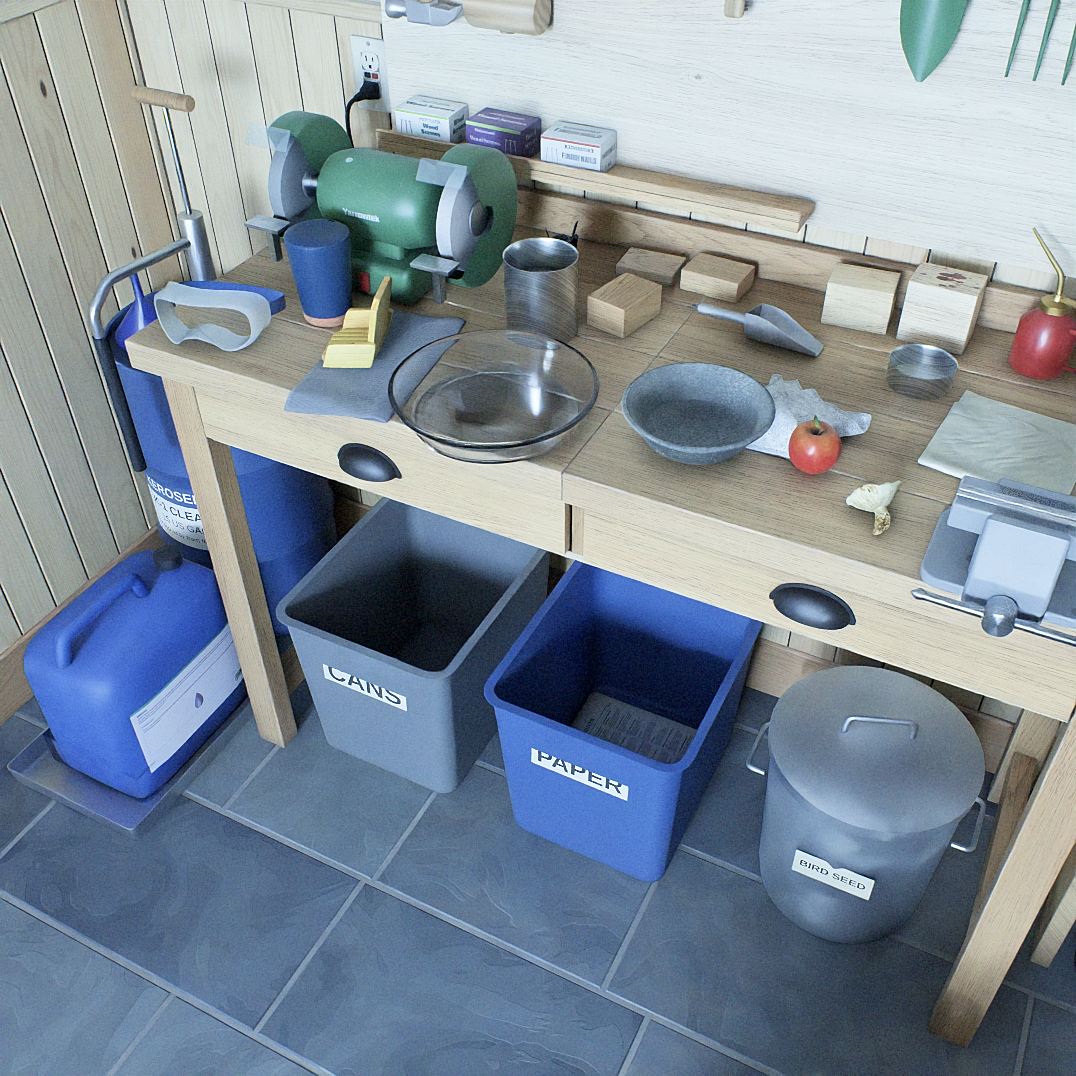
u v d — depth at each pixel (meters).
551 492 1.344
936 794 1.614
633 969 1.802
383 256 1.618
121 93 2.011
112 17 1.946
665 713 2.197
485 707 2.054
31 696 2.243
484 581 2.249
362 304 1.625
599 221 1.743
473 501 1.473
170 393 1.641
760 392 1.335
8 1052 1.710
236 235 2.168
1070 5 1.280
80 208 2.005
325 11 1.758
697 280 1.626
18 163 1.863
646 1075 1.675
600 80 1.596
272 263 1.723
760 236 1.645
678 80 1.544
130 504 2.347
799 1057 1.693
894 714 1.714
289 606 1.938
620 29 1.539
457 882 1.924
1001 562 1.060
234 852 1.974
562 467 1.326
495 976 1.795
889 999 1.760
